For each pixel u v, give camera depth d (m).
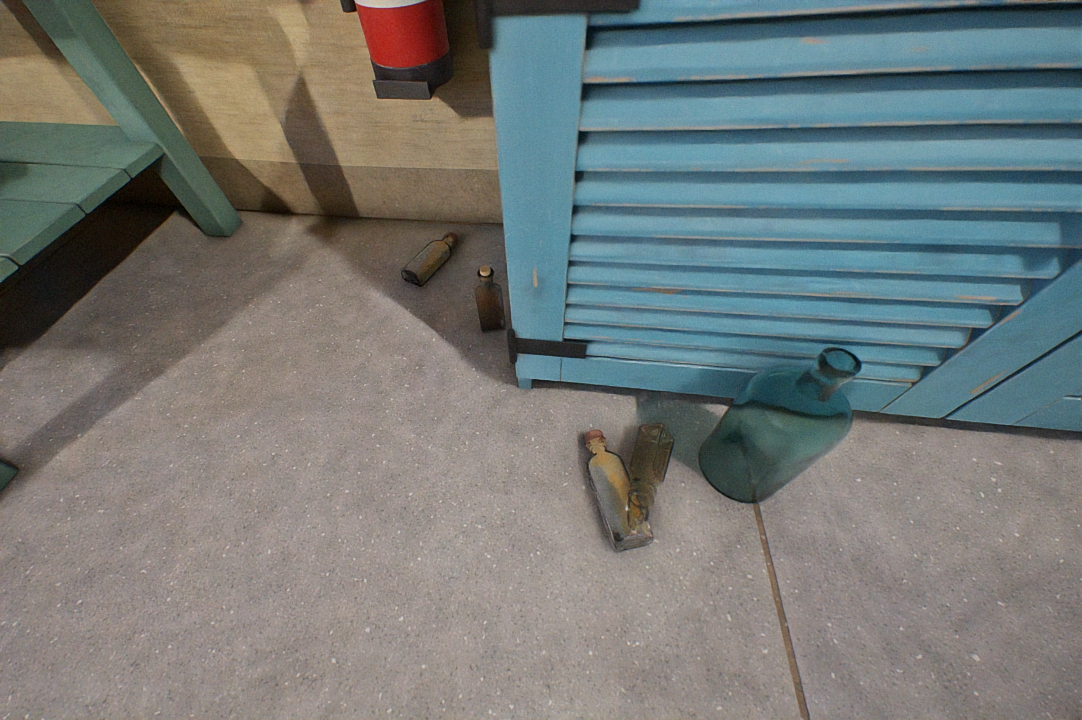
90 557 0.528
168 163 0.782
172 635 0.472
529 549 0.500
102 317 0.780
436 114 0.733
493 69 0.279
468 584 0.482
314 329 0.735
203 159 0.881
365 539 0.518
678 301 0.422
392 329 0.725
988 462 0.537
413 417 0.616
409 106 0.730
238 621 0.476
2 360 0.729
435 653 0.446
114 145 0.749
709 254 0.374
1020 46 0.242
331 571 0.499
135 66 0.708
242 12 0.664
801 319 0.428
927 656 0.428
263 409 0.640
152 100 0.736
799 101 0.277
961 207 0.313
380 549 0.510
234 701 0.435
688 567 0.481
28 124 0.813
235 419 0.633
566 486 0.542
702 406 0.602
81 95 0.815
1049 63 0.245
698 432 0.578
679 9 0.246
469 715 0.416
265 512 0.546
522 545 0.503
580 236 0.386
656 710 0.412
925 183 0.310
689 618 0.453
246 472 0.580
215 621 0.477
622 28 0.266
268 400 0.650
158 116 0.747
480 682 0.430
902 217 0.332
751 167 0.308
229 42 0.700
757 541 0.494
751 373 0.489
